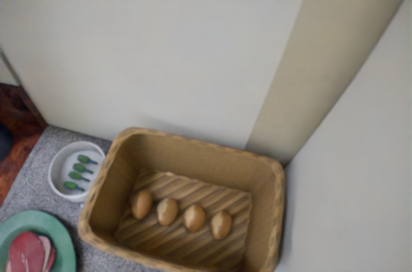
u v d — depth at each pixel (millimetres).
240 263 425
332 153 289
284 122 372
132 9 257
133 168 483
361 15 200
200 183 514
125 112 447
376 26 204
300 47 255
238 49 279
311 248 273
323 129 334
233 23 251
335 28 222
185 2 240
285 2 215
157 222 458
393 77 184
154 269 411
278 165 403
